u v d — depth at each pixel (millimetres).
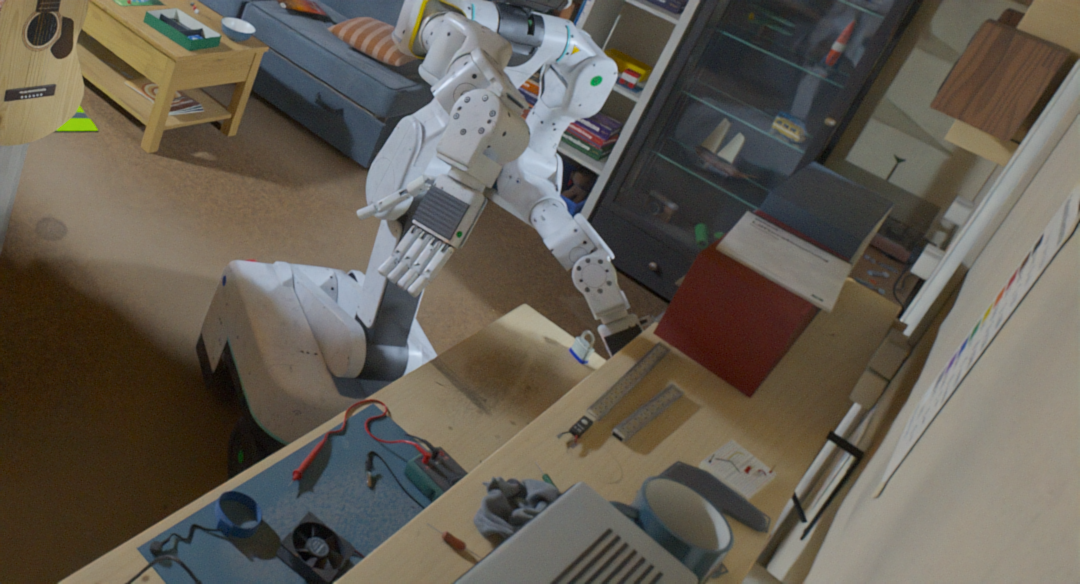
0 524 2115
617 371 1206
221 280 2679
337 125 4309
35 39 2175
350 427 1593
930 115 3618
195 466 2435
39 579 2024
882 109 3718
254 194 3796
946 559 476
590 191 4493
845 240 1429
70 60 2280
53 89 2267
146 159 3788
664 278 3935
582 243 1955
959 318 1194
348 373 2271
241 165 3984
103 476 2319
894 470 869
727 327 1255
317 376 2298
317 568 1304
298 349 2370
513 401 1797
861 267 2890
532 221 2095
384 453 1562
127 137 3904
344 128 4284
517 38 2017
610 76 2103
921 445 808
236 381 2456
